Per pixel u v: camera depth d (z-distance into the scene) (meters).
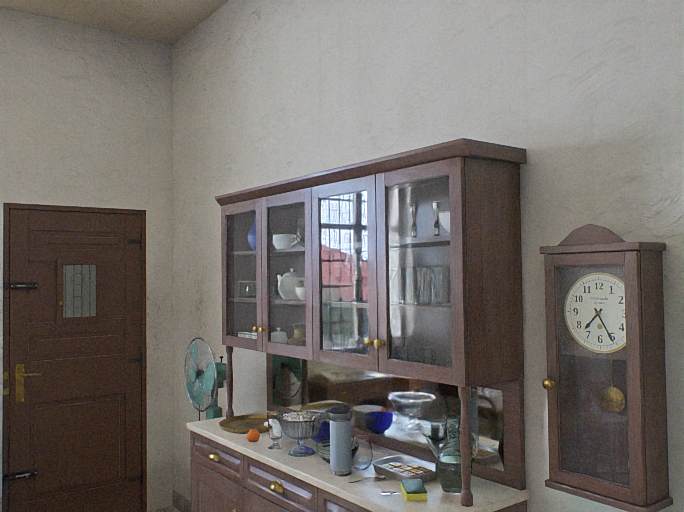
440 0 2.562
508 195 2.184
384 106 2.829
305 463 2.522
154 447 4.578
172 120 4.741
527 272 2.217
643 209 1.892
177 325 4.633
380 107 2.851
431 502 2.074
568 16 2.098
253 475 2.731
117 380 4.439
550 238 2.145
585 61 2.048
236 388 3.906
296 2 3.408
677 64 1.817
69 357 4.265
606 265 1.833
